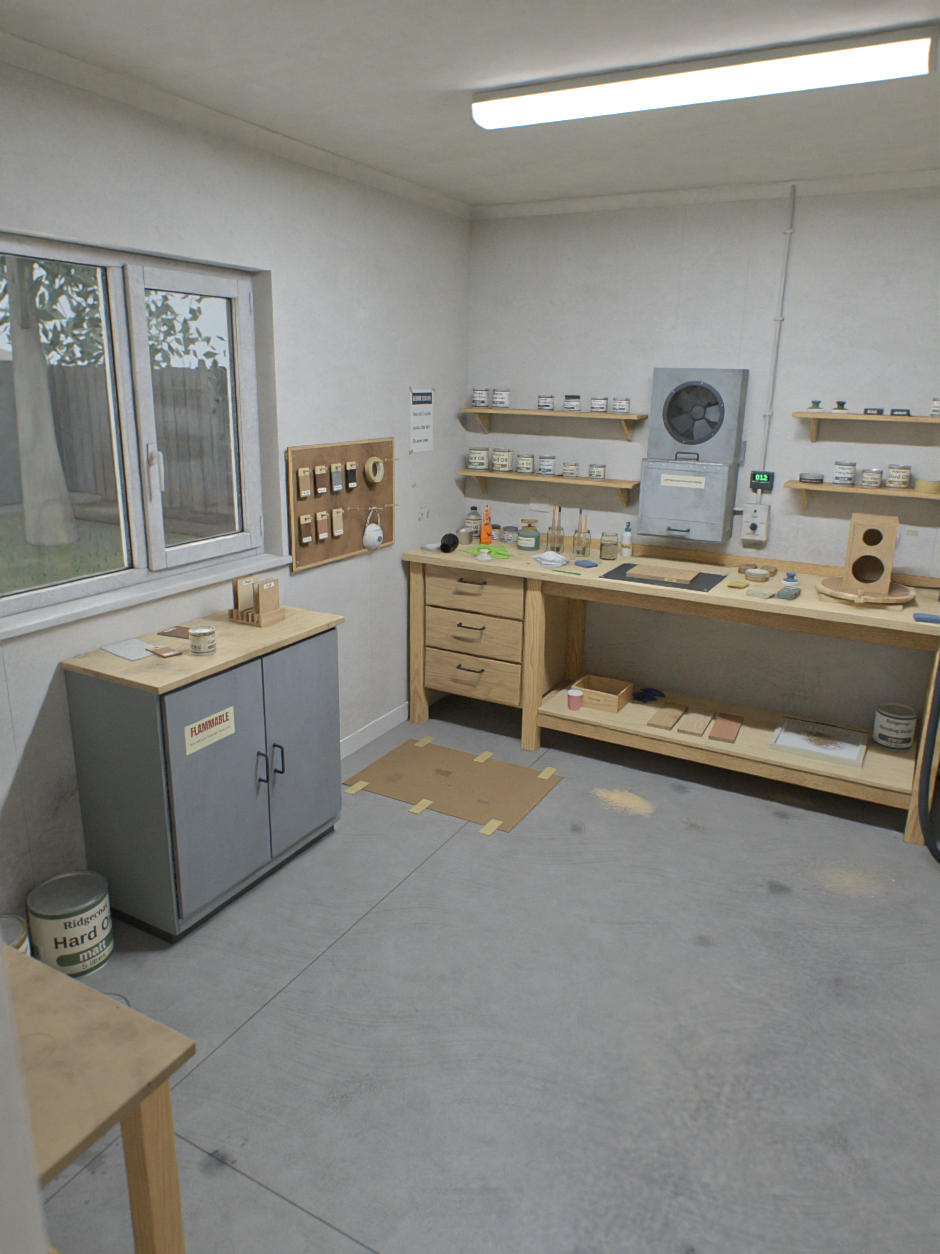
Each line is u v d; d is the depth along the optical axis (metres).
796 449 3.810
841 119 2.700
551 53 2.199
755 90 2.206
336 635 3.119
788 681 4.065
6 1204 0.428
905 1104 2.147
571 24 2.014
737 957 2.680
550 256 4.142
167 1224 1.352
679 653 4.294
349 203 3.463
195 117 2.722
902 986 2.567
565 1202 1.874
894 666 3.823
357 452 3.722
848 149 3.046
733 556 4.035
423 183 3.740
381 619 4.126
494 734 4.300
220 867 2.751
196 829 2.629
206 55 2.265
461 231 4.242
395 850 3.238
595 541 4.352
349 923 2.805
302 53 2.236
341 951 2.668
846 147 3.021
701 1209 1.864
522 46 2.156
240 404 3.224
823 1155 2.001
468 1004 2.456
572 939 2.749
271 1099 2.122
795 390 3.756
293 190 3.172
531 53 2.201
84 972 2.528
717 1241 1.796
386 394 3.886
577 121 2.781
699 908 2.924
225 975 2.552
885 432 3.626
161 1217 1.337
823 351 3.668
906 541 3.683
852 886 3.070
